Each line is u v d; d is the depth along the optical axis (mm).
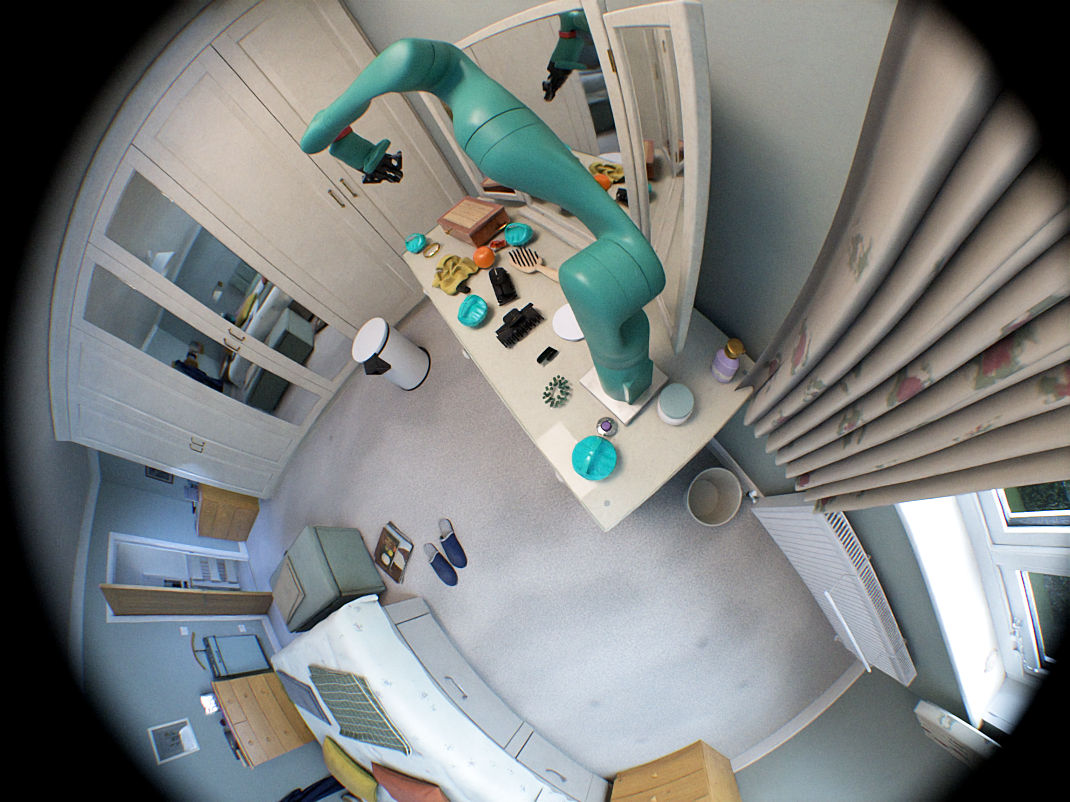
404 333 1883
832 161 130
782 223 277
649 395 563
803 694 566
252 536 1895
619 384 492
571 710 925
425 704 633
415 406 1662
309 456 1839
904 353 120
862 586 354
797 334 322
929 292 74
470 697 854
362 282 1409
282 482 1886
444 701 713
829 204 181
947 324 60
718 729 658
